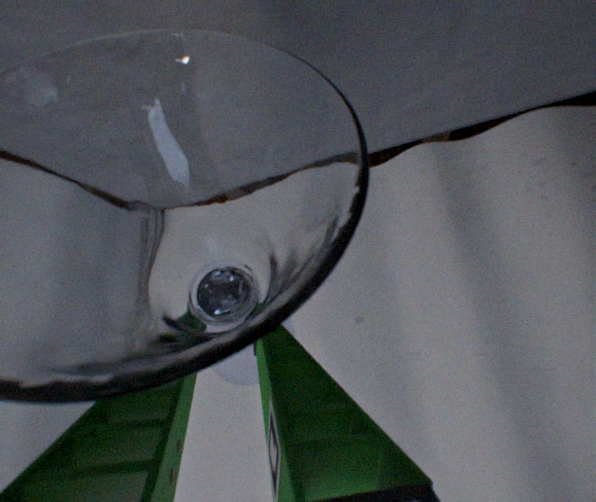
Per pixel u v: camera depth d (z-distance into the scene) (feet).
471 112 0.804
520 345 0.740
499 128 0.866
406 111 0.783
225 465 0.966
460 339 0.776
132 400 0.220
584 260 0.699
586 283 0.690
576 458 0.654
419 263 0.892
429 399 0.819
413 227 0.921
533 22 0.560
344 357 0.881
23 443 0.799
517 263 0.788
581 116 0.799
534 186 0.785
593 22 0.568
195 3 0.489
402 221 0.957
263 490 0.923
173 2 0.485
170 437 0.190
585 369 0.670
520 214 0.801
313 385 0.250
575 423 0.666
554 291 0.728
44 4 0.476
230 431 0.994
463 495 0.730
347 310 0.920
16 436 0.788
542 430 0.683
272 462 0.218
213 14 0.508
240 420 1.001
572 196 0.734
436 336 0.827
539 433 0.681
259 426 0.981
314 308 0.948
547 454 0.668
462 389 0.757
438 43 0.591
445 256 0.835
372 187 1.045
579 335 0.685
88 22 0.508
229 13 0.508
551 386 0.700
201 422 1.028
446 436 0.776
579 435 0.659
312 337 0.935
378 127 0.842
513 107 0.795
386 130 0.858
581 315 0.687
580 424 0.662
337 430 0.226
